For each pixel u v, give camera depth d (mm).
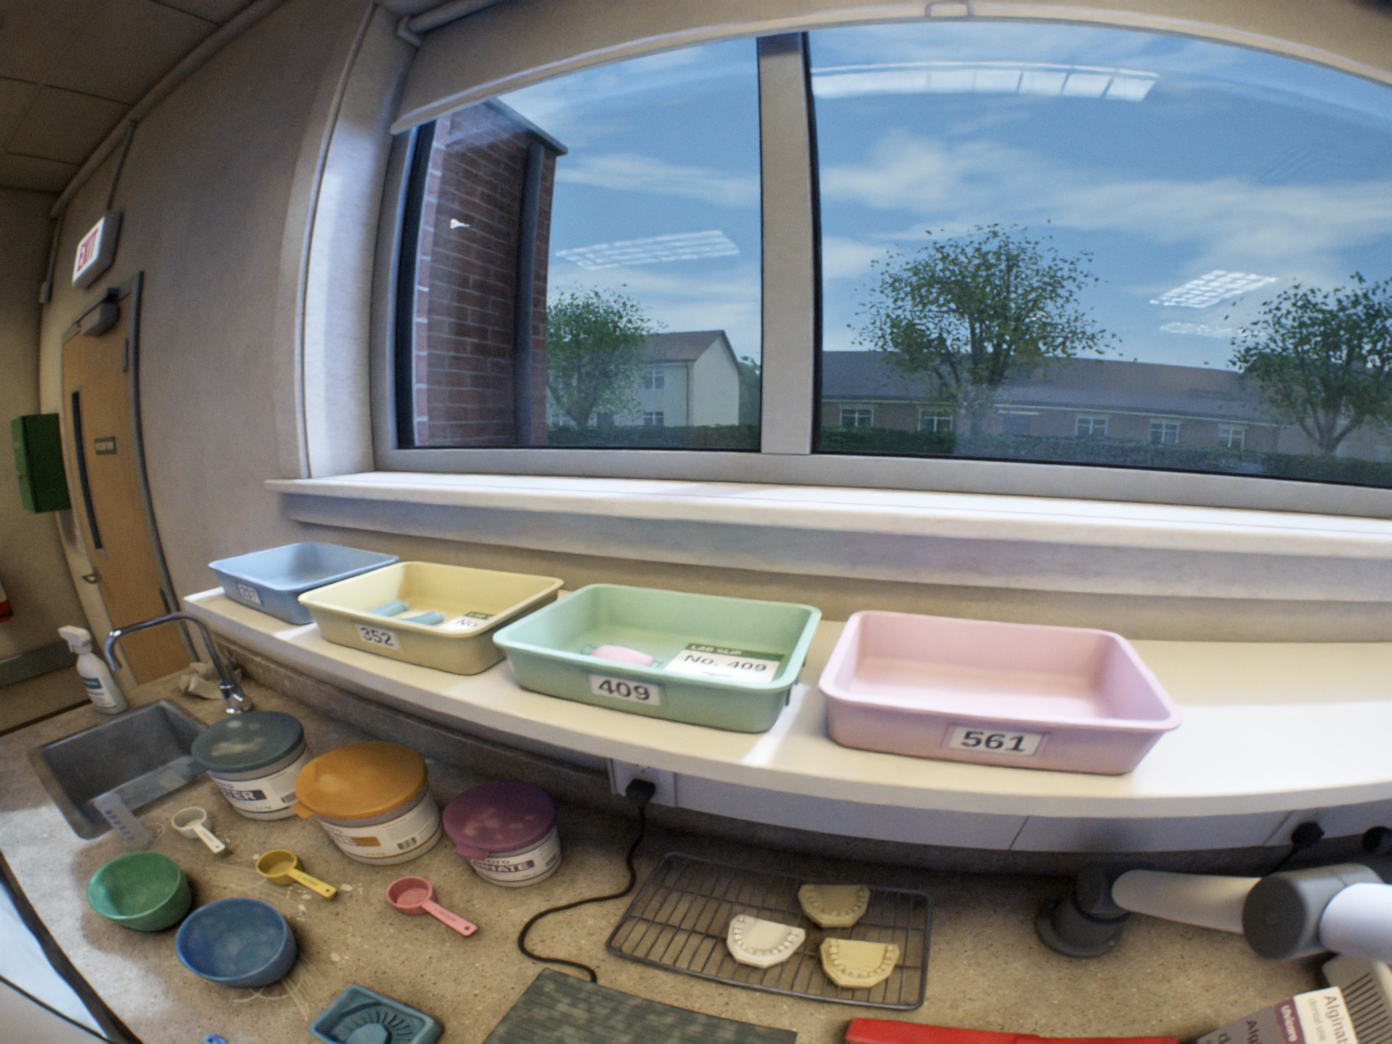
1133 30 292
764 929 385
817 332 545
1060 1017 238
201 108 645
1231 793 179
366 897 405
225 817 480
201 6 470
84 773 532
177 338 752
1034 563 400
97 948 188
